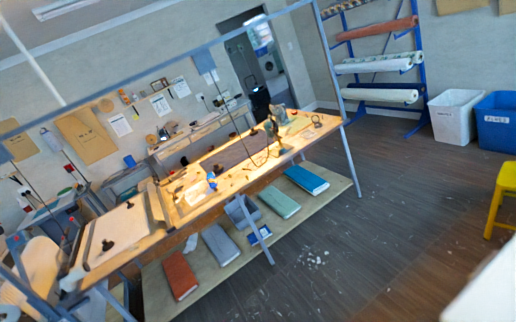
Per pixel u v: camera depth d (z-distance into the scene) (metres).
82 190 3.399
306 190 2.697
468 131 2.641
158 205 2.110
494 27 2.323
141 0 3.164
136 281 2.848
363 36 3.297
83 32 3.330
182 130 4.081
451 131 2.706
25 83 3.233
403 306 1.661
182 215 1.915
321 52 4.352
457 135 2.674
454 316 0.812
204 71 1.650
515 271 0.851
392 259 1.952
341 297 1.858
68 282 1.590
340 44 3.659
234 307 2.117
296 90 4.937
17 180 3.416
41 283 1.903
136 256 1.703
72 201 3.295
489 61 2.482
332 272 2.048
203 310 2.205
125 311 1.823
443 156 2.674
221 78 4.272
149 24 3.660
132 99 3.783
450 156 2.636
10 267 3.608
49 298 1.886
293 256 2.324
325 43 1.973
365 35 3.259
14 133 1.298
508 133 2.278
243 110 4.089
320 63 4.514
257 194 3.022
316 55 4.495
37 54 3.211
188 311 2.255
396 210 2.321
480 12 2.351
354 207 2.544
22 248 3.617
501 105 2.514
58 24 2.686
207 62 1.645
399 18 2.984
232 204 2.897
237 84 4.412
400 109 3.557
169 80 3.939
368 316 1.689
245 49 6.598
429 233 2.016
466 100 2.757
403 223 2.180
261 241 2.198
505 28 2.265
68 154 3.598
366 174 2.896
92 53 3.455
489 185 2.175
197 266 2.392
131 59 3.663
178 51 3.900
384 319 1.640
